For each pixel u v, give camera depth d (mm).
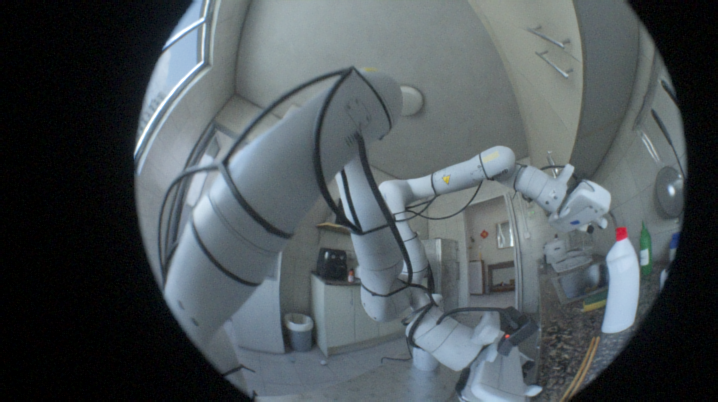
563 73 219
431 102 1516
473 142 2046
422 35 914
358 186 201
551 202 231
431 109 1598
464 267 2295
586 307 136
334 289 1036
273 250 82
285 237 92
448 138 1999
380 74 163
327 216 1635
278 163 86
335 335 784
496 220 3633
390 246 188
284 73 1037
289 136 94
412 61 1126
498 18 398
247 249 59
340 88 128
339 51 986
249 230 63
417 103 1463
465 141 2037
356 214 169
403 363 283
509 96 1341
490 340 94
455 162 2492
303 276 1204
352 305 1072
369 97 147
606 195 119
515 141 1961
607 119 235
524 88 734
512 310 746
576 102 262
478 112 1589
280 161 87
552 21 144
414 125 1813
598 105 214
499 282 2845
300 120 102
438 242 2217
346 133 130
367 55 1056
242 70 792
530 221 1869
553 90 381
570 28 107
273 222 81
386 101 165
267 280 698
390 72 1219
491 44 903
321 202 1731
